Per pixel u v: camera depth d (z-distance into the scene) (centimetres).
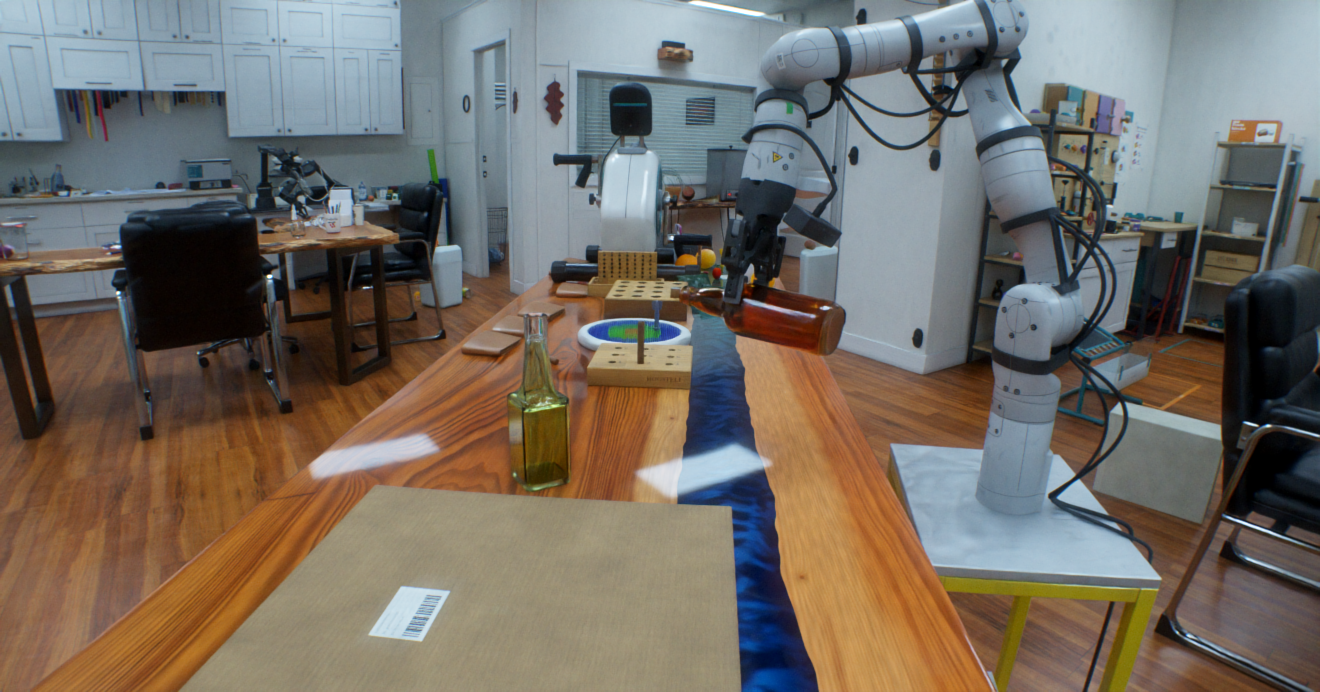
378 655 54.7
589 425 106.7
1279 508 147.3
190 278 266.4
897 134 378.8
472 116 613.0
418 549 70.8
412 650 55.6
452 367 132.8
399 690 51.0
